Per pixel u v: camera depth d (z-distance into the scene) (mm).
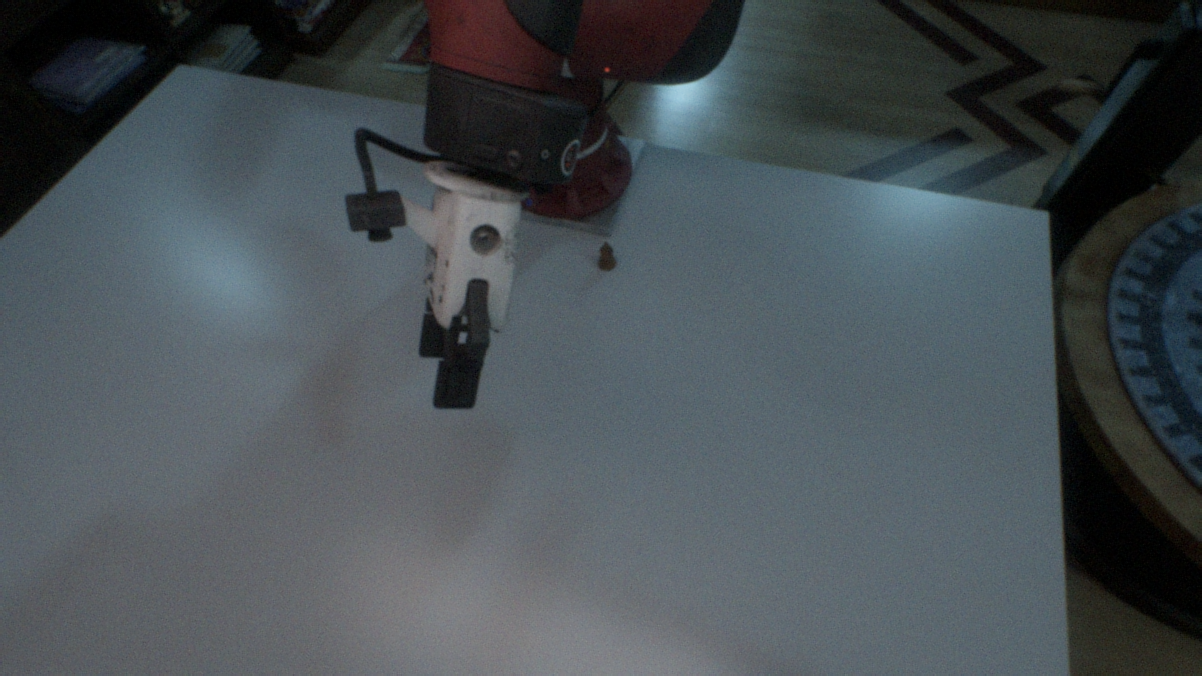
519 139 385
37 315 958
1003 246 907
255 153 1119
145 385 879
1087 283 1311
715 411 802
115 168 1123
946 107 2280
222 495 786
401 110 1155
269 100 1196
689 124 2322
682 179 1017
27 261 1018
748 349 846
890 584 683
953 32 2500
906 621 663
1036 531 701
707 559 709
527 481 770
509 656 670
